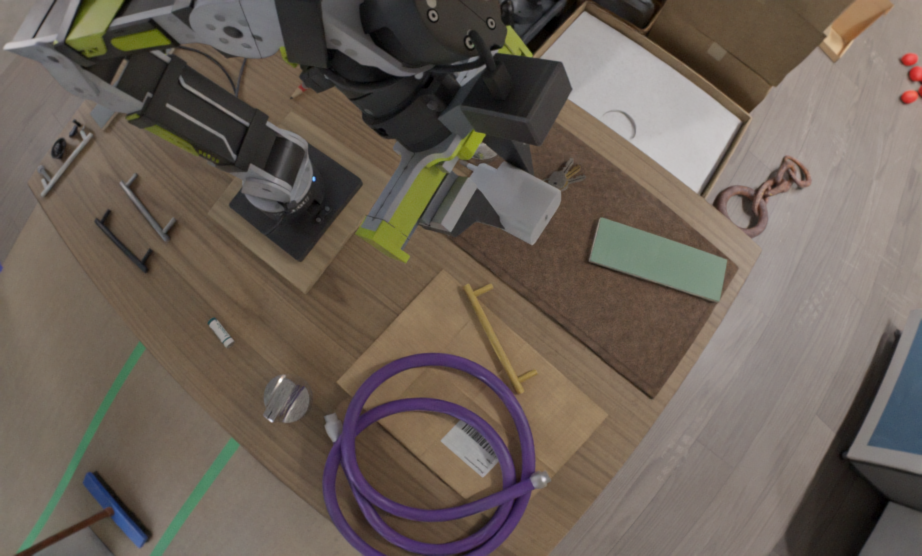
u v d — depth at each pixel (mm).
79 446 1367
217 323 669
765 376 1378
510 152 376
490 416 652
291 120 718
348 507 637
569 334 671
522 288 678
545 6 1434
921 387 1044
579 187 701
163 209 713
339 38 218
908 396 1077
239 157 487
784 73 1138
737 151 1502
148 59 373
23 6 1734
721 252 682
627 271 670
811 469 1317
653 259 672
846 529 1269
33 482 1340
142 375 1411
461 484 637
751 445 1343
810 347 1388
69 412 1388
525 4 1434
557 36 1397
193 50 759
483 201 355
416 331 672
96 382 1407
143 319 684
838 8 810
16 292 1467
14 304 1459
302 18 201
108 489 1320
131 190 721
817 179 1484
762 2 979
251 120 492
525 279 680
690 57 1367
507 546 624
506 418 651
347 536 611
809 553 1262
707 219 695
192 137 434
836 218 1459
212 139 454
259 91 743
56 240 1497
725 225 693
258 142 504
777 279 1428
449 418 652
